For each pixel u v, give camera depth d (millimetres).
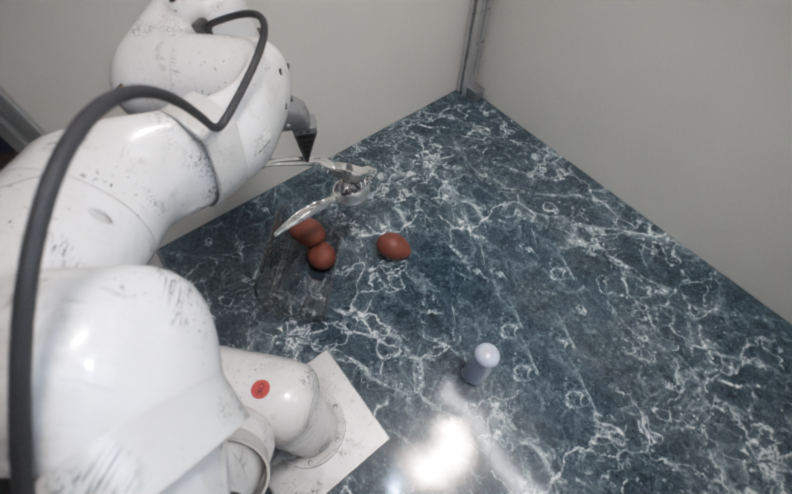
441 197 995
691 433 717
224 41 315
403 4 873
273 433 391
